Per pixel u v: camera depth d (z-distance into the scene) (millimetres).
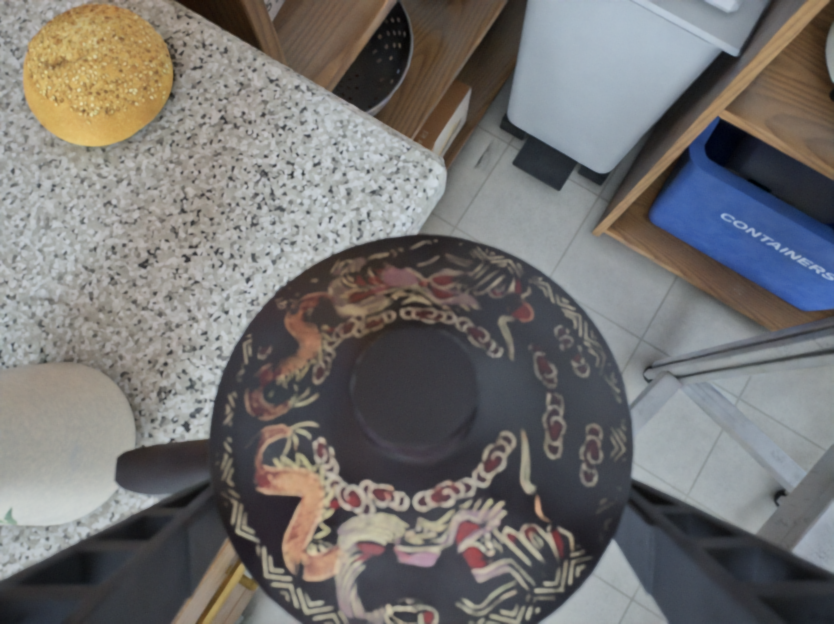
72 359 290
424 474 98
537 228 1252
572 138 1162
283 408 110
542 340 116
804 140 729
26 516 229
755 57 640
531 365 110
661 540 98
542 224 1254
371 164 308
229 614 833
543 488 104
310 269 131
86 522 276
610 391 117
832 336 636
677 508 107
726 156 1229
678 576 92
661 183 1222
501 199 1264
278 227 302
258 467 110
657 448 1169
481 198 1264
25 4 326
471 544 100
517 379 106
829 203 1065
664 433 1175
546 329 119
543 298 125
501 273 127
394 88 757
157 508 109
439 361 95
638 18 793
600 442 112
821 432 1174
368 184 306
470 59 1274
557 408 109
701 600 84
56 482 227
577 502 107
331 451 102
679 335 1210
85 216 303
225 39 321
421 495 98
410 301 114
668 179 1169
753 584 79
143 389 287
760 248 1039
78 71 278
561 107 1087
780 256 1024
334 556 103
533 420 105
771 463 1028
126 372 289
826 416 1180
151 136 311
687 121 849
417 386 94
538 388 108
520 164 1238
